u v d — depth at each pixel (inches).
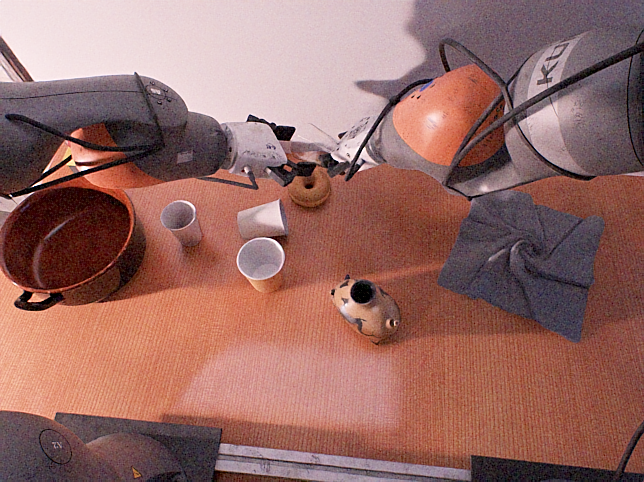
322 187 40.28
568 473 29.13
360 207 41.10
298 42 33.33
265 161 30.96
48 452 16.67
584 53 15.96
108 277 35.02
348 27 31.89
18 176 22.08
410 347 34.97
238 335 35.66
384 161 28.37
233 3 31.19
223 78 36.95
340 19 31.42
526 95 17.58
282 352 34.96
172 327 36.07
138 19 33.02
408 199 41.41
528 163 19.02
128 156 24.99
